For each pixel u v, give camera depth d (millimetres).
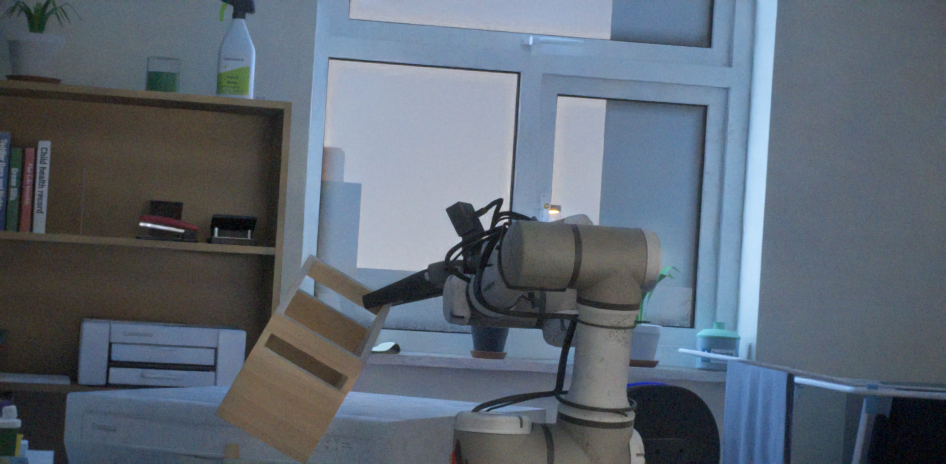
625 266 2540
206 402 3770
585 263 2527
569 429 2568
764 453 5342
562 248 2520
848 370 5901
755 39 6034
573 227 2544
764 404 5358
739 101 6045
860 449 5217
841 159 5901
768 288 5864
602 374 2560
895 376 5924
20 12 5277
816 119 5890
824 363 5890
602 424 2556
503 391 5739
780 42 5874
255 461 3346
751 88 6040
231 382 5279
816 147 5889
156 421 3750
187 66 5602
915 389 5294
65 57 5550
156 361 5240
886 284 5921
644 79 5999
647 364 5816
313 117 5842
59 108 5515
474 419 2539
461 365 5684
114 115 5538
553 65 5956
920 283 5937
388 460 3567
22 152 5422
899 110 5930
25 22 5534
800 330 5879
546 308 2735
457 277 2722
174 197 5562
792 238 5877
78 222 5521
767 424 5339
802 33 5884
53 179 5511
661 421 4482
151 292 5551
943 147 5950
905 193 5931
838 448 5895
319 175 5844
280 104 5321
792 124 5878
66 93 5273
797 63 5881
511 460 2536
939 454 5263
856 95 5909
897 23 5930
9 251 5492
